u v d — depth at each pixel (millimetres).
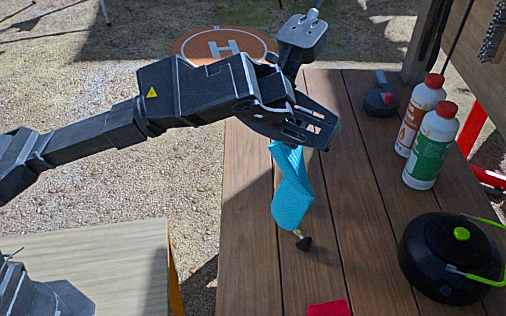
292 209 729
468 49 996
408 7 3717
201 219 1937
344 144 1077
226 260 816
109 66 2882
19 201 1992
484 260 732
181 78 398
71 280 834
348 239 860
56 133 451
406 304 761
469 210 926
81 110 2515
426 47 1144
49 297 719
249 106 391
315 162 1026
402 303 762
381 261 825
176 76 399
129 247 892
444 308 757
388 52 3124
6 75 2772
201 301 1646
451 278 725
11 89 2656
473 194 962
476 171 2108
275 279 789
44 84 2704
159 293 818
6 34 3184
